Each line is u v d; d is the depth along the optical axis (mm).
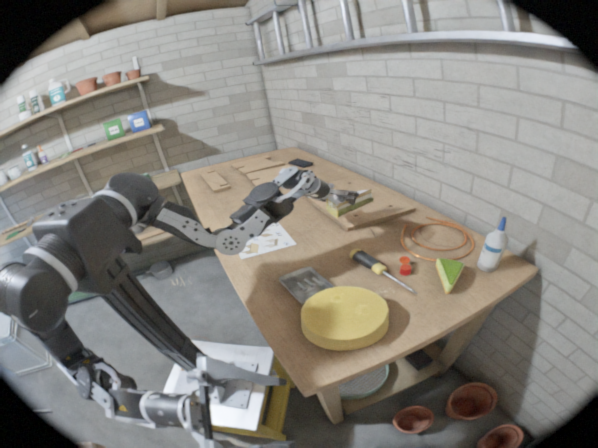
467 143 701
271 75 1543
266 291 682
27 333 1208
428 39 514
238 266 774
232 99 1688
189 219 553
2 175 1120
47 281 283
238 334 1518
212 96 1623
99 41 1058
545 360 654
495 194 696
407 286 634
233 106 1720
